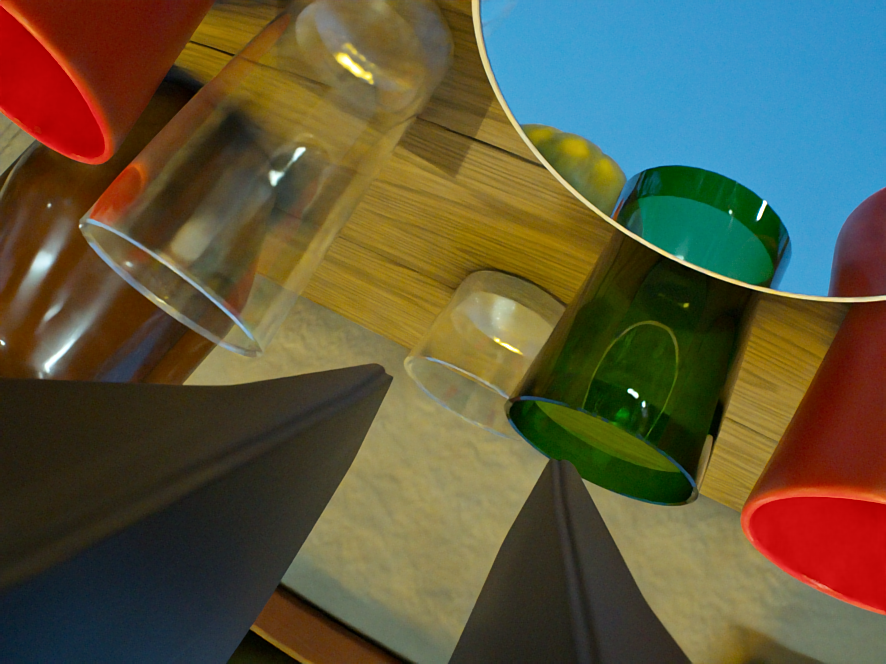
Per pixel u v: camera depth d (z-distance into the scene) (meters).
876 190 0.136
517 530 0.069
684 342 0.324
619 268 0.301
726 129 0.148
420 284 0.433
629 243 0.282
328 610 0.509
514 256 0.342
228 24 0.291
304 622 0.495
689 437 0.414
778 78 0.128
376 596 0.510
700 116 0.150
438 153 0.299
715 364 0.325
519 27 0.156
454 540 0.523
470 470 0.545
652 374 0.370
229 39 0.301
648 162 0.173
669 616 0.484
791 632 0.466
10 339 0.303
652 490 0.524
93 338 0.316
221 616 0.051
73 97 0.251
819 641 0.460
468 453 0.551
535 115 0.180
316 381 0.059
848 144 0.131
